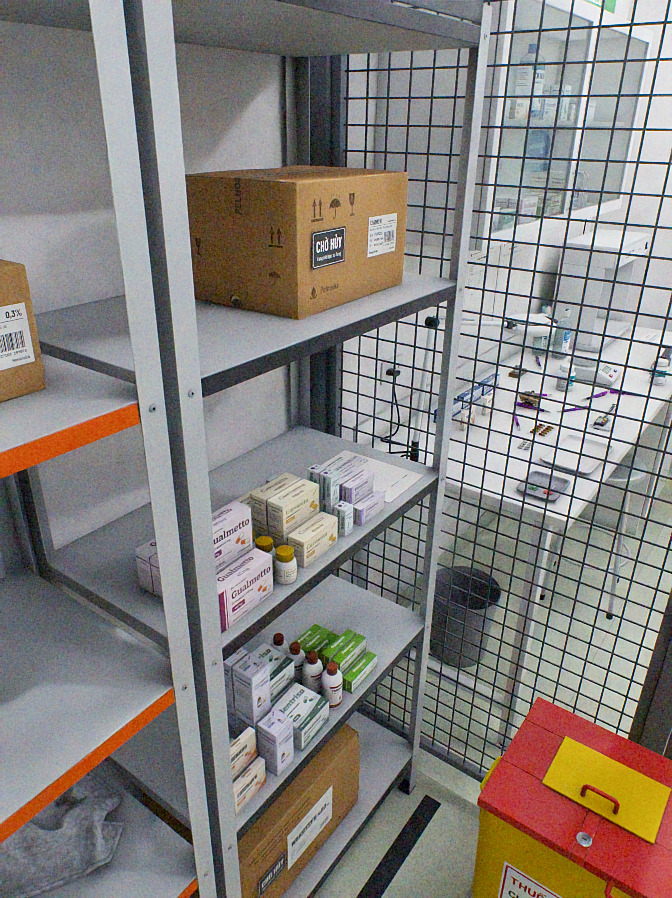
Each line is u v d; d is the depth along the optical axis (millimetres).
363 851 1772
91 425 686
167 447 781
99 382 777
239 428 1544
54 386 764
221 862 1159
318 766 1520
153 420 752
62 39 982
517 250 2598
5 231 991
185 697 939
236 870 1200
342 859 1752
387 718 2037
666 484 3490
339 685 1389
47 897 1065
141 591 1097
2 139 952
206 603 920
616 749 1375
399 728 2004
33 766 798
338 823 1657
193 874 1101
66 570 1145
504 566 2922
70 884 1084
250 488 1408
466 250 1274
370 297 1171
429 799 1910
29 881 1083
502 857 1302
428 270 2070
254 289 1056
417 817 1860
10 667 941
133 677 927
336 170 1160
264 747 1257
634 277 3241
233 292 1081
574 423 2185
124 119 623
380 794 1746
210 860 1116
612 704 2232
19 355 717
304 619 1668
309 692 1379
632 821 1227
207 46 1190
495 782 1303
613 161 1148
